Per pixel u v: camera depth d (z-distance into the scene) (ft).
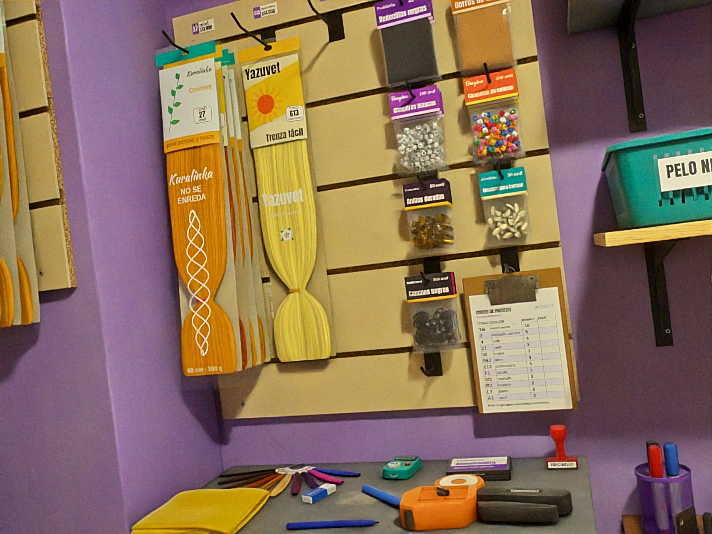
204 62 3.960
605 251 3.646
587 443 3.717
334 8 3.998
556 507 2.840
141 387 3.705
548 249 3.680
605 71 3.607
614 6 3.277
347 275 4.045
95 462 3.508
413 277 3.724
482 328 3.705
